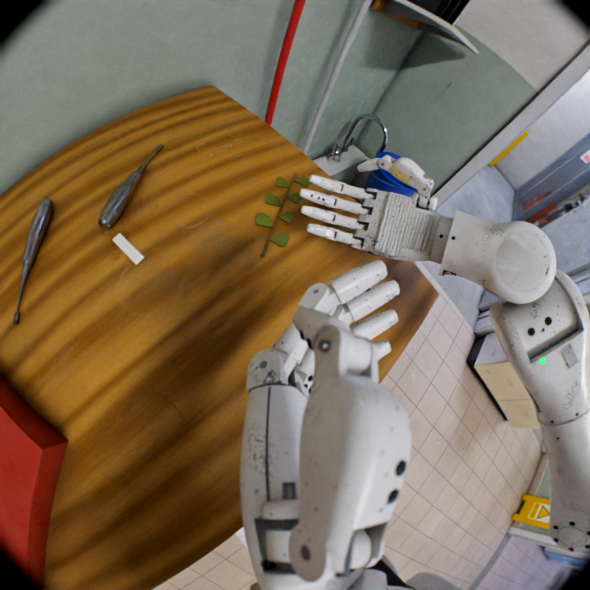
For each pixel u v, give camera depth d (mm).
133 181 281
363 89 864
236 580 661
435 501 1062
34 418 154
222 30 313
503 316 189
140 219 288
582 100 1189
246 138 389
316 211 285
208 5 236
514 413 1215
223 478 221
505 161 2869
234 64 422
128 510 170
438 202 1207
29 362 182
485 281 190
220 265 301
